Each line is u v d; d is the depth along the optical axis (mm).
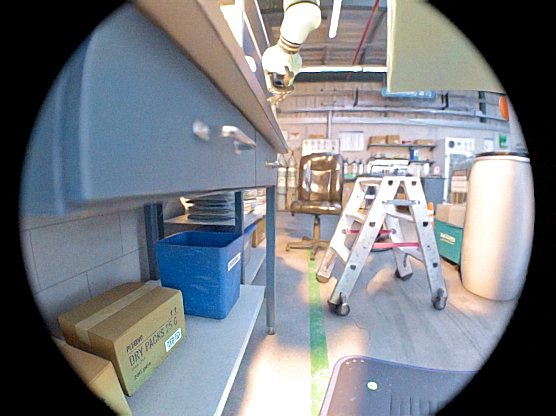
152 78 159
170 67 181
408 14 234
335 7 2655
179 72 195
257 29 1642
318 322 1162
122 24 119
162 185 181
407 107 5635
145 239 1133
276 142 750
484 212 1267
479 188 1302
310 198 2569
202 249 752
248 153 459
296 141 5966
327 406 436
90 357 326
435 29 252
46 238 616
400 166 5683
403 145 5419
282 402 695
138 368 483
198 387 502
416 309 1243
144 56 147
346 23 3979
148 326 527
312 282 1647
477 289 1326
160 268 796
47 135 107
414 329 1060
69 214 118
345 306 1188
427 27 252
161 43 164
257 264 1627
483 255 1273
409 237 2981
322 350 952
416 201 1168
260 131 587
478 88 409
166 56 173
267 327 1123
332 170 2505
